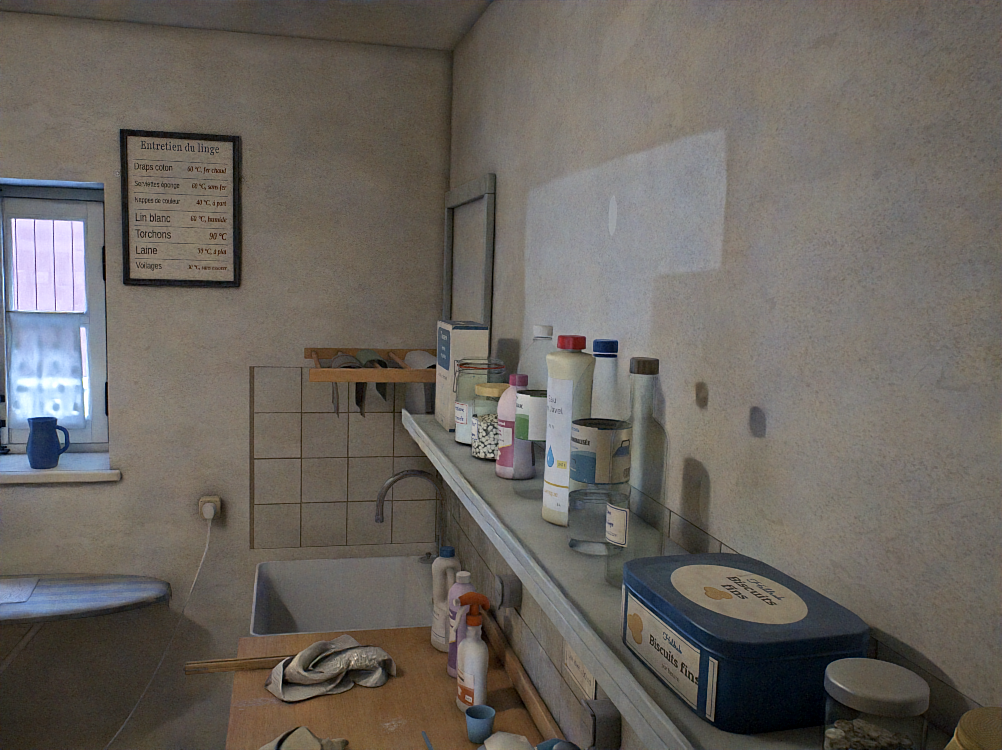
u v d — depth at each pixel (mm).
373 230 2895
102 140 2680
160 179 2726
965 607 708
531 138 1961
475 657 1861
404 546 3047
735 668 707
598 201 1541
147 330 2774
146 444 2815
